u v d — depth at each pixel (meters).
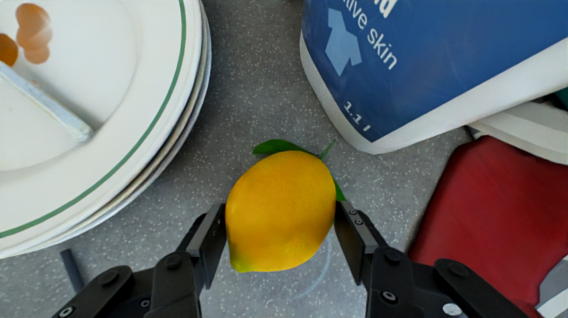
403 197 0.150
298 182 0.093
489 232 0.140
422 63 0.066
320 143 0.157
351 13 0.083
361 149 0.146
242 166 0.154
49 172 0.116
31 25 0.148
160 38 0.131
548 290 0.135
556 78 0.050
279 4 0.181
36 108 0.136
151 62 0.129
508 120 0.078
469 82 0.060
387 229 0.145
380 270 0.066
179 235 0.144
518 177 0.144
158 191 0.150
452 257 0.138
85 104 0.136
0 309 0.135
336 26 0.096
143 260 0.141
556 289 0.135
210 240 0.088
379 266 0.068
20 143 0.131
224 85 0.166
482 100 0.065
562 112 0.070
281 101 0.164
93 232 0.144
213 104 0.163
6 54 0.142
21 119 0.134
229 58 0.171
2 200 0.112
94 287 0.063
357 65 0.094
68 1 0.152
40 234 0.104
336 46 0.103
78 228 0.113
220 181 0.151
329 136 0.158
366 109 0.106
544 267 0.131
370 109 0.103
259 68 0.169
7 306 0.135
